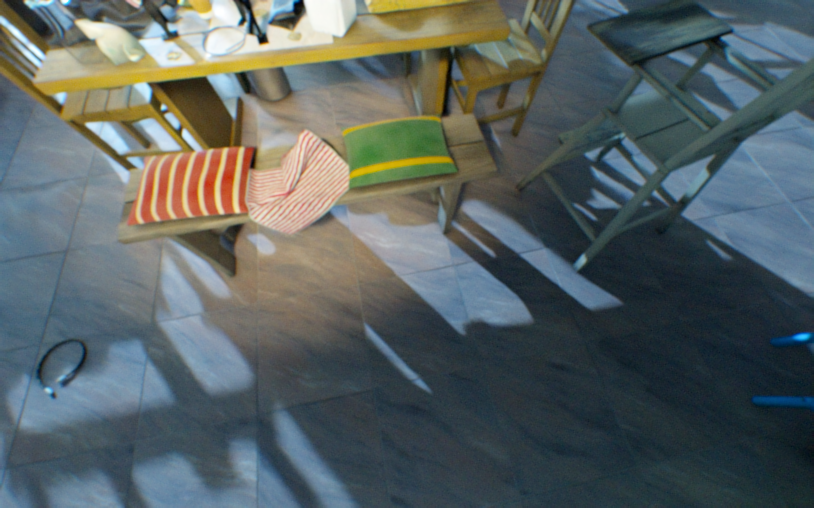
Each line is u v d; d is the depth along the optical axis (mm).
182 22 919
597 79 1951
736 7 2283
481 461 1106
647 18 992
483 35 916
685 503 1055
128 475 1090
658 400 1187
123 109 1229
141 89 1263
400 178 1035
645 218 1265
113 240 1479
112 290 1374
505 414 1168
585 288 1375
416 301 1351
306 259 1436
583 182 1617
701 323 1310
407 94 1895
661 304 1344
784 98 780
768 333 1292
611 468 1097
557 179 1625
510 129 1773
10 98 1889
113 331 1301
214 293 1368
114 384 1214
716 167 1110
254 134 1760
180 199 955
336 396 1196
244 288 1377
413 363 1245
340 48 875
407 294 1365
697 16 997
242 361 1249
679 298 1356
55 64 841
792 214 1535
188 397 1194
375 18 926
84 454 1116
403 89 1913
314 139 1043
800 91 796
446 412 1172
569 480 1082
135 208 960
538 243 1468
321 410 1175
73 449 1123
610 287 1377
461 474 1091
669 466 1099
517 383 1213
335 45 872
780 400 1098
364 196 1051
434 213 1539
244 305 1347
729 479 1083
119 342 1281
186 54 857
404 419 1162
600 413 1169
